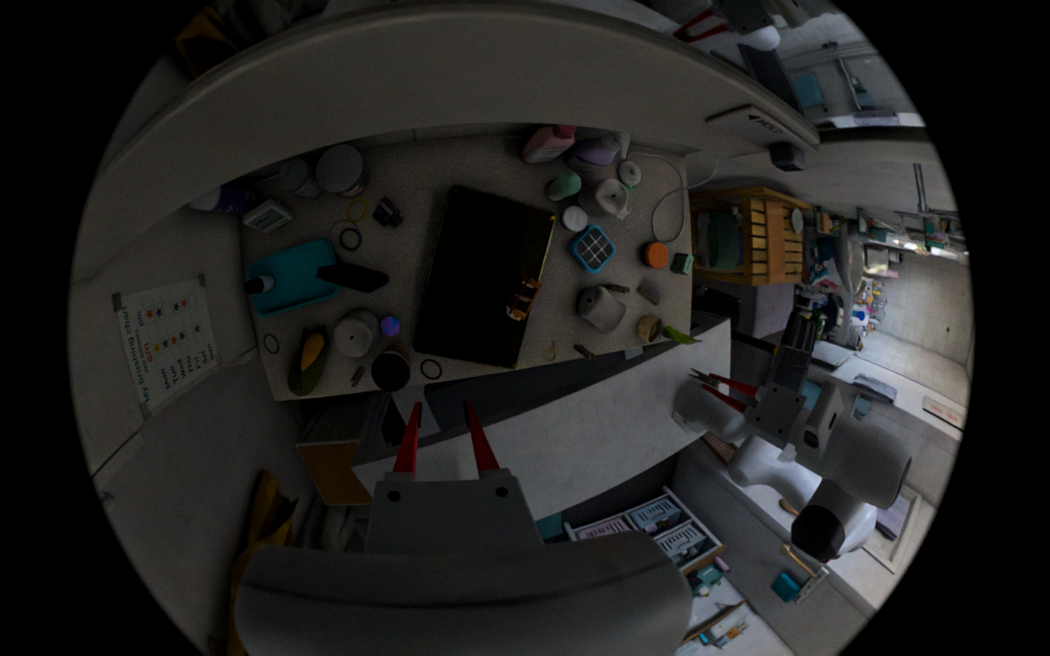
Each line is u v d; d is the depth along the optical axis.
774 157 0.109
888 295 1.774
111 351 0.099
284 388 0.511
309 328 0.501
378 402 1.066
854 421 0.187
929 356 0.995
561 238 0.580
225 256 0.370
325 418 1.153
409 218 0.504
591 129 0.481
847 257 1.021
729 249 1.023
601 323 0.576
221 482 0.547
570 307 0.620
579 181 0.468
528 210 0.523
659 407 0.877
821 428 0.196
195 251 0.280
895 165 0.185
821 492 0.219
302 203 0.440
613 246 0.586
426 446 0.722
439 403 1.237
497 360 0.578
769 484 0.523
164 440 0.350
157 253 0.187
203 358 0.299
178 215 0.222
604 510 2.032
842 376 1.443
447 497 0.126
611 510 2.054
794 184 0.659
